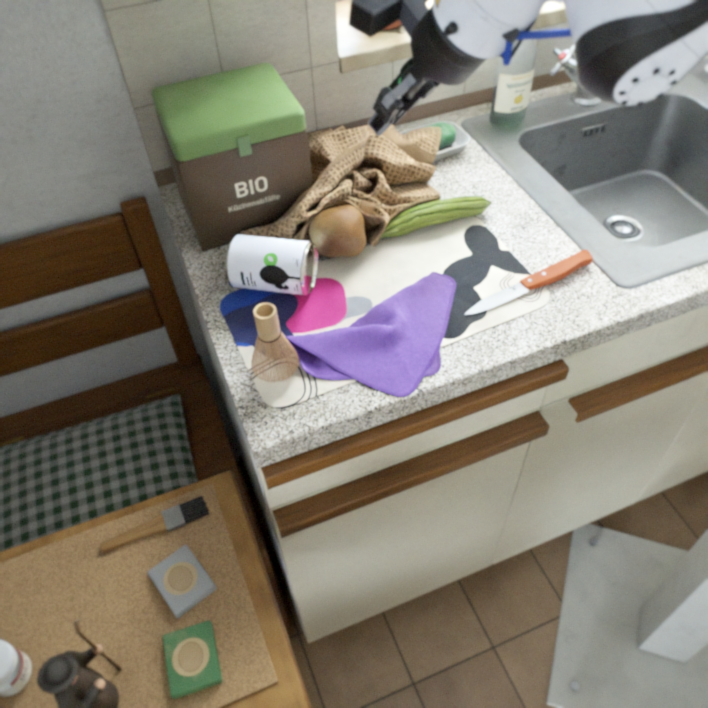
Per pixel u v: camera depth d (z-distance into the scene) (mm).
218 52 1030
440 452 999
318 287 964
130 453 1262
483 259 990
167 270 1244
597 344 924
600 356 995
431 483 1084
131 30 959
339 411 823
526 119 1234
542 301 930
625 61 538
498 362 864
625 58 536
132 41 970
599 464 1321
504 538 1418
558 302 930
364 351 877
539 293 940
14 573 874
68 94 994
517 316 913
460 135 1182
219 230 1008
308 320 922
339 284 966
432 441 983
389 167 1069
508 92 1161
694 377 1193
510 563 1622
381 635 1523
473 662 1478
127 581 862
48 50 940
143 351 1427
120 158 1098
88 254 1159
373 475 977
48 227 1136
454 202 1024
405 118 1239
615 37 533
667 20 515
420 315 918
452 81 665
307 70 1108
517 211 1063
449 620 1539
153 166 1125
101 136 1059
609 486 1441
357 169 1099
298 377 858
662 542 1642
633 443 1311
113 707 753
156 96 964
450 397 873
